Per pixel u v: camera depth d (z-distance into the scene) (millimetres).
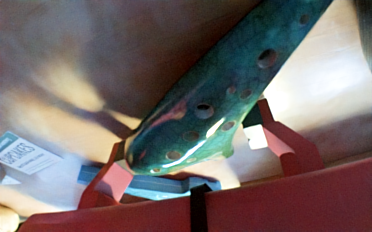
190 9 73
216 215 65
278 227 55
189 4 72
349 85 102
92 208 93
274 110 118
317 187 57
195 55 89
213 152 100
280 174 188
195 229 62
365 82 100
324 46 85
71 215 94
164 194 184
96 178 115
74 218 91
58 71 94
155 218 74
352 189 52
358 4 56
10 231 306
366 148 156
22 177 198
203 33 81
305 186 59
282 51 63
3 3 67
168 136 86
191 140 87
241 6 72
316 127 131
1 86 100
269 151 155
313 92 106
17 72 93
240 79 68
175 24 78
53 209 294
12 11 70
